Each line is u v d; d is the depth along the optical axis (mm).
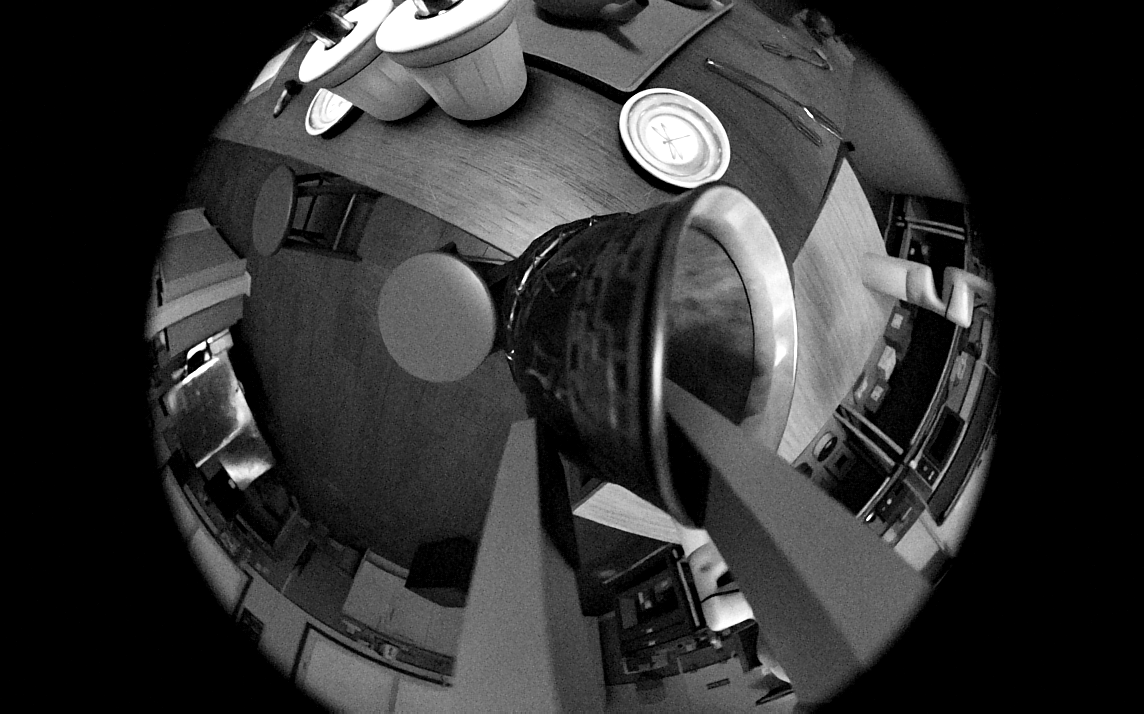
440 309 498
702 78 132
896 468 526
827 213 305
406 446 1173
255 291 763
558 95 147
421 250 841
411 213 782
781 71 105
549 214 190
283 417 1098
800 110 129
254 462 917
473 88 99
